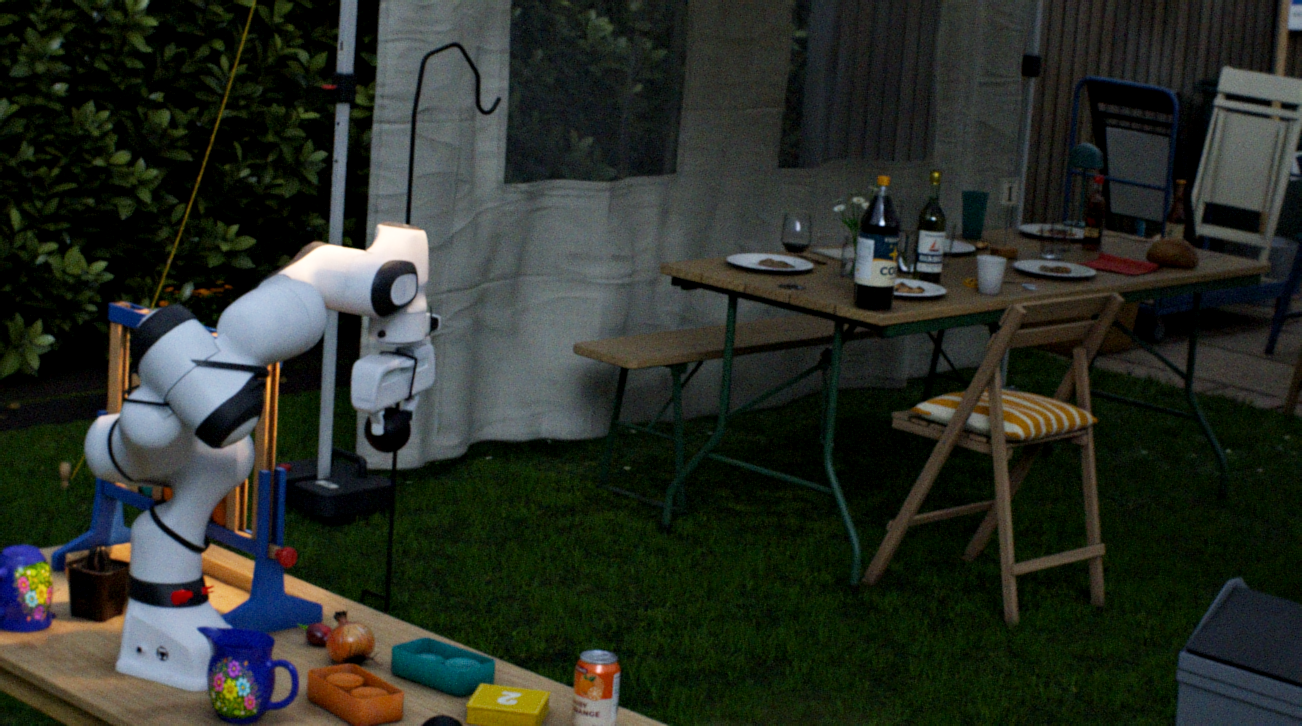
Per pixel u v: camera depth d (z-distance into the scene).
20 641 4.190
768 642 6.398
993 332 8.495
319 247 4.117
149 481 4.059
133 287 8.897
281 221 9.289
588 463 8.058
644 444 8.342
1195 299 8.066
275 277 3.977
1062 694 6.211
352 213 9.434
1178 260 7.733
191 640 4.055
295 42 9.122
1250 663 4.654
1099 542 6.933
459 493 7.536
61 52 8.268
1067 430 6.832
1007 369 9.835
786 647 6.415
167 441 3.814
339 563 6.806
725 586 6.900
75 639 4.224
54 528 6.958
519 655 6.234
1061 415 6.815
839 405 9.075
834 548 7.245
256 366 3.788
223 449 4.053
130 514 7.146
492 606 6.553
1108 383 9.744
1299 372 9.302
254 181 8.966
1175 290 7.626
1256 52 12.957
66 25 8.452
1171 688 6.232
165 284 8.861
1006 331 6.601
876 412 9.009
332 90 7.118
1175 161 10.484
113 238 8.805
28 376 8.669
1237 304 11.616
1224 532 7.739
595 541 7.229
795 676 6.195
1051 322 10.212
